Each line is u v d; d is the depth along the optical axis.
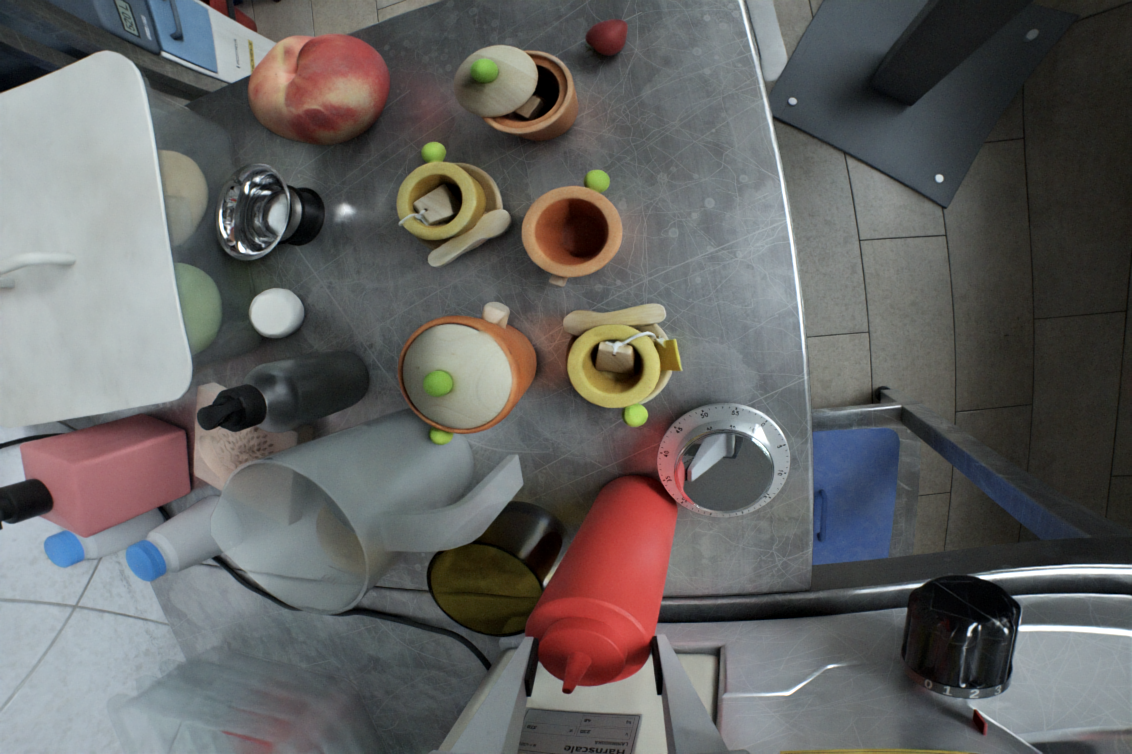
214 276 0.419
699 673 0.313
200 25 0.963
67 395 0.364
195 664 0.574
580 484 0.378
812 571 0.386
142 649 0.553
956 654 0.220
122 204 0.305
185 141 0.400
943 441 0.712
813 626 0.332
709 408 0.323
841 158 1.003
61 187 0.317
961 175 0.932
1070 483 1.010
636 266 0.337
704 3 0.285
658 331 0.332
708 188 0.315
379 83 0.307
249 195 0.352
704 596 0.380
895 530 0.953
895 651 0.284
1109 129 0.855
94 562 0.519
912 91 0.866
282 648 0.510
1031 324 0.968
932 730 0.221
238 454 0.442
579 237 0.332
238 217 0.354
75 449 0.374
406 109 0.347
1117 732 0.189
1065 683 0.275
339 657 0.487
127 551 0.379
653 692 0.301
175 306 0.309
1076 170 0.880
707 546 0.366
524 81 0.275
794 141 1.020
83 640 0.494
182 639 0.567
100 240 0.317
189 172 0.370
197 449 0.443
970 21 0.626
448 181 0.326
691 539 0.368
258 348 0.422
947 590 0.249
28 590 0.457
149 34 0.857
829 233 1.048
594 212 0.311
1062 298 0.938
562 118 0.291
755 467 0.305
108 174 0.303
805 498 0.343
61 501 0.357
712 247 0.323
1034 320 0.966
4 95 0.310
